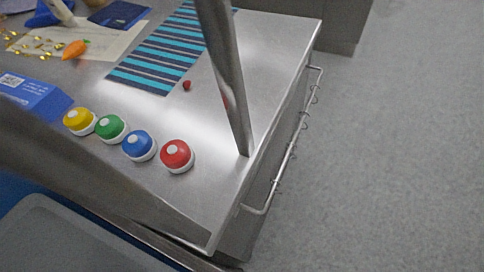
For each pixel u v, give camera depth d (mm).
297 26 762
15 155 112
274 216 1297
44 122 119
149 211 226
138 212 211
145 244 480
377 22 2163
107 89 693
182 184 493
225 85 323
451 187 1277
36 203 543
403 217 1219
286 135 917
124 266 449
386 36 2038
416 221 1202
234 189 474
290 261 1165
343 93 1734
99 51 811
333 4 1640
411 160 1387
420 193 1276
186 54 743
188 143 550
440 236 1154
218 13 230
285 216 1290
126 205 193
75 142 137
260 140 533
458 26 1998
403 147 1439
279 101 591
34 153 119
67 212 510
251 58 697
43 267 466
